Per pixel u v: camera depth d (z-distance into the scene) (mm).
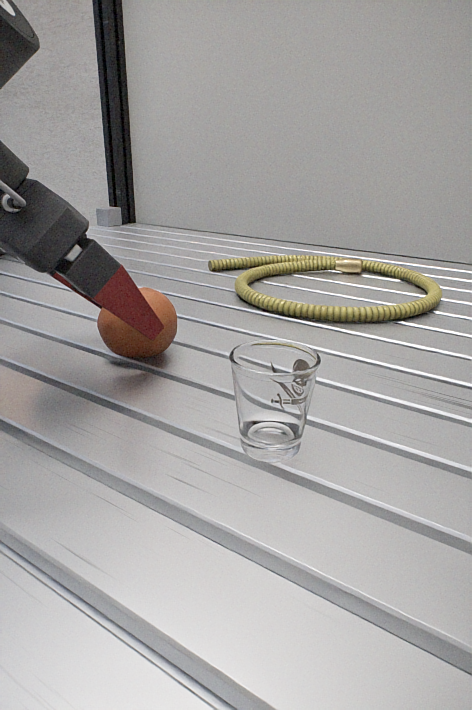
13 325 475
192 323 476
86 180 1260
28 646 168
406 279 632
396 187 764
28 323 470
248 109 858
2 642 169
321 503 237
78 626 175
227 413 316
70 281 302
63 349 412
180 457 271
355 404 330
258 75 829
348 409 323
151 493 245
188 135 943
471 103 674
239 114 871
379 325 478
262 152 870
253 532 219
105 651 167
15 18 264
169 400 332
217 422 306
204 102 901
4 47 254
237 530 220
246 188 910
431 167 727
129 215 1075
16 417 308
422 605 185
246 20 810
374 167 772
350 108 764
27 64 1245
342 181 807
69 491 243
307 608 183
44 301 537
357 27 722
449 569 201
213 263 668
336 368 383
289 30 777
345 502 249
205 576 196
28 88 1271
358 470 262
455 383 366
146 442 284
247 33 816
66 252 290
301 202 859
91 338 436
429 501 240
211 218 976
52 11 1144
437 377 373
